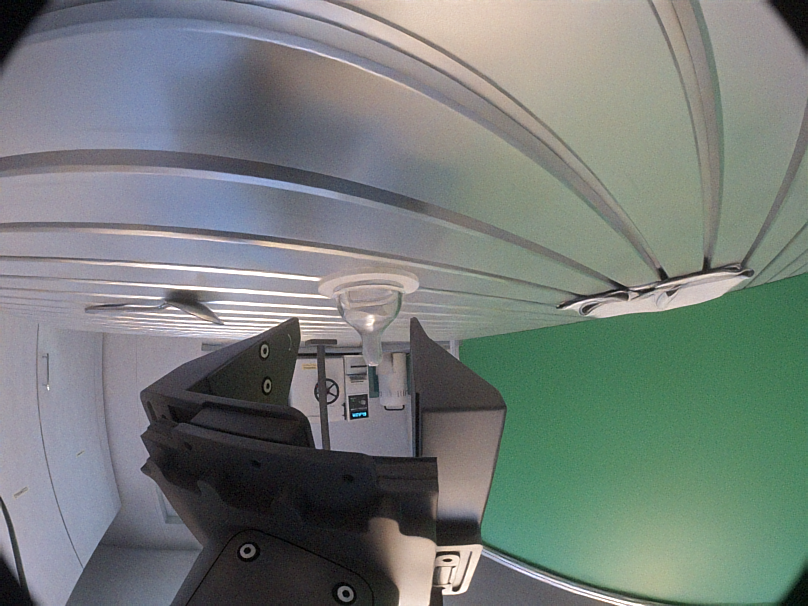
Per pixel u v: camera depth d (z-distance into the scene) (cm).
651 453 37.8
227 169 6.4
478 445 6.5
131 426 123.9
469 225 11.4
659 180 6.5
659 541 29.7
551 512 53.7
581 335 54.9
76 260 8.4
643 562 30.4
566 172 7.8
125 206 6.0
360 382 165.7
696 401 32.1
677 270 16.8
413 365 8.6
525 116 6.3
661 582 24.5
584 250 13.4
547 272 17.6
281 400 11.9
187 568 99.9
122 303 17.7
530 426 63.6
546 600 91.3
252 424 5.6
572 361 56.3
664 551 27.7
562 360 58.4
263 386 10.5
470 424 6.3
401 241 12.1
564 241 12.3
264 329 39.6
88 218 5.7
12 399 28.8
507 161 6.8
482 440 6.5
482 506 7.1
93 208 5.4
